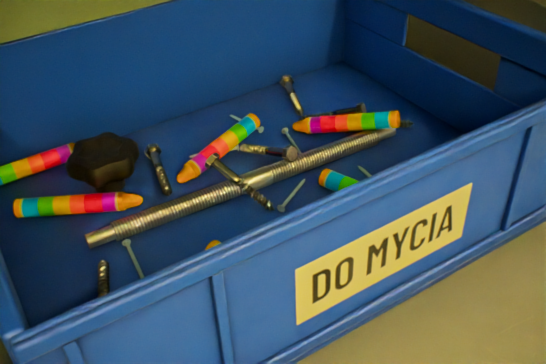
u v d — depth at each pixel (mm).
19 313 250
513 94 477
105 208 466
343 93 608
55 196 470
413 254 370
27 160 510
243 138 532
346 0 619
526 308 389
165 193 483
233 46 577
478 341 370
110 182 473
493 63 579
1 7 649
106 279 407
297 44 618
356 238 328
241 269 289
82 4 690
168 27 530
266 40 594
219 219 462
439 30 630
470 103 521
